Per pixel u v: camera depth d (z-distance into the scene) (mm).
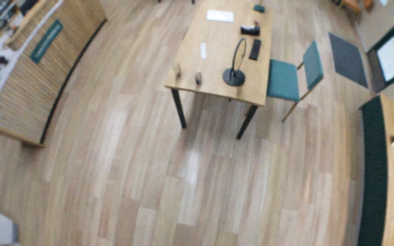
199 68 1033
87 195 1583
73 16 1212
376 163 1608
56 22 1023
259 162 1774
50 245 1466
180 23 1923
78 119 1659
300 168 1808
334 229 1767
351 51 2167
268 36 1123
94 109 1689
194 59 1039
